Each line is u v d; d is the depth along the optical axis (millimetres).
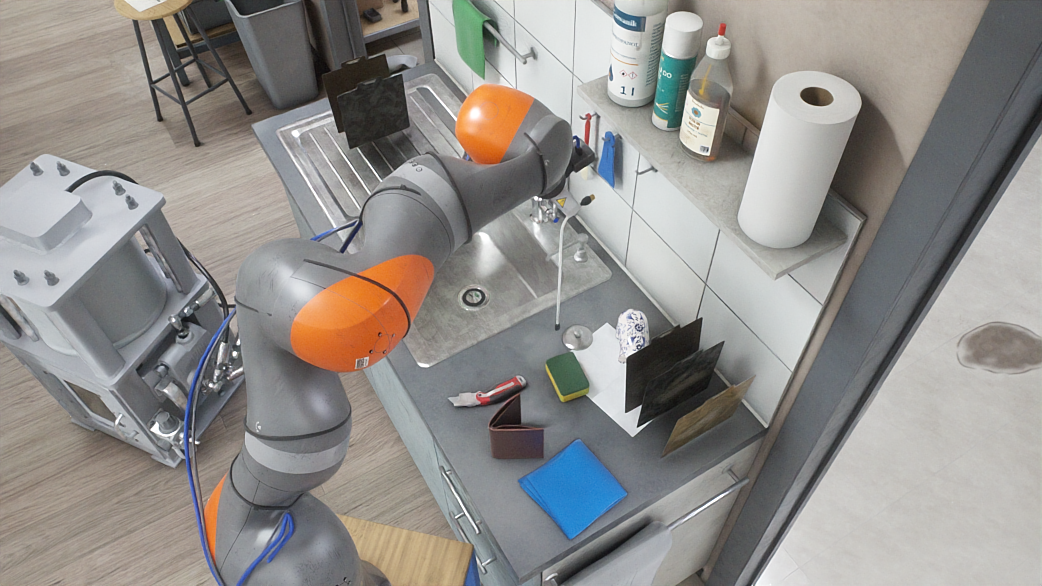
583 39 1589
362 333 894
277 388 977
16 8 4295
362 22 3945
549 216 1889
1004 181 991
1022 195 3270
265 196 3329
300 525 1089
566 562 1487
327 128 2212
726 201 1208
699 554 2069
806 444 1496
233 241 3165
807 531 2372
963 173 948
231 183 3383
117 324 2187
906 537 2356
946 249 1087
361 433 2604
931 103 954
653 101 1367
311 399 990
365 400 2685
